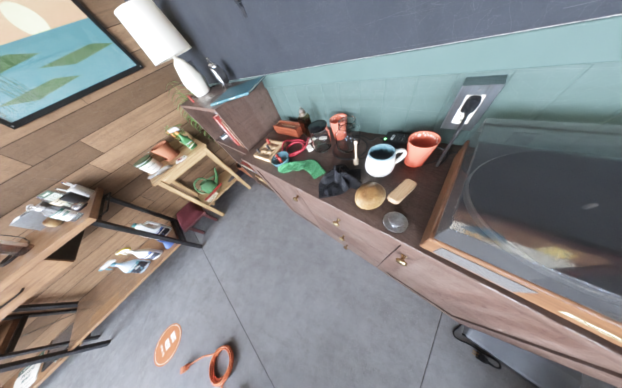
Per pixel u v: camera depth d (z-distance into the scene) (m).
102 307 1.273
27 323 1.243
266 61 0.674
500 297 0.293
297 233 1.382
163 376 1.046
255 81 0.716
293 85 0.675
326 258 1.173
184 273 1.512
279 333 0.986
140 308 1.429
